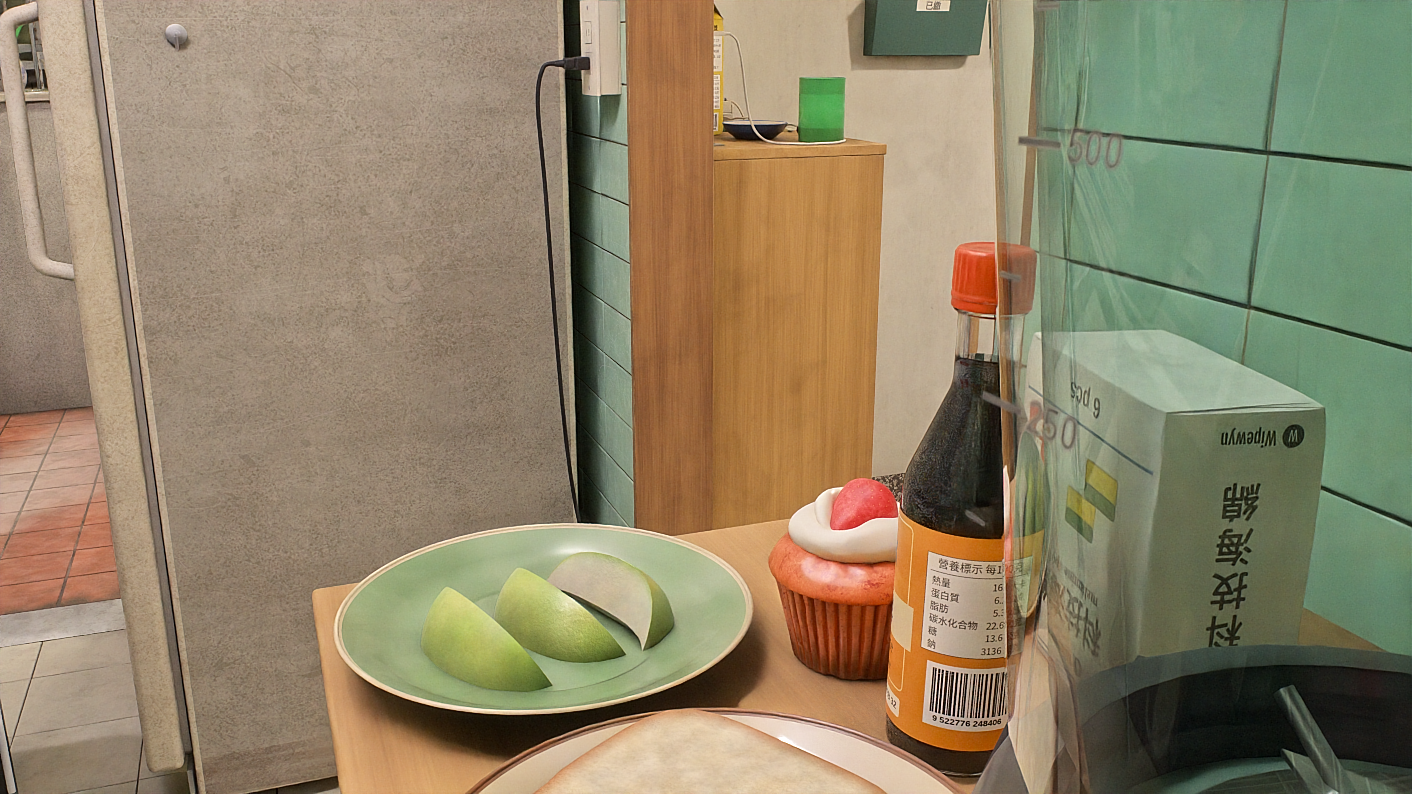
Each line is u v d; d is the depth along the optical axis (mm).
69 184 1492
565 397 1799
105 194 1514
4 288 3633
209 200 1554
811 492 1914
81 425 3610
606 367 1816
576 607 508
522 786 401
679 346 1700
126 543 1627
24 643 2291
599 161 1744
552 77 1671
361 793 426
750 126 1853
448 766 442
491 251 1703
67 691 2122
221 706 1732
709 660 479
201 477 1640
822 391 1874
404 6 1578
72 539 2777
